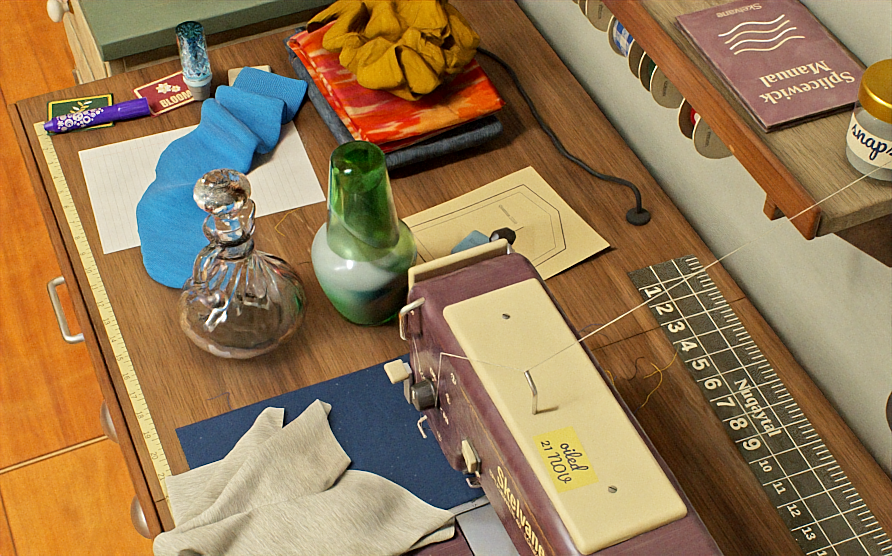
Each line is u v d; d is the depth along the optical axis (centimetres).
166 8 166.4
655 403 130.6
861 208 101.3
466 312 104.8
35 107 160.3
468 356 102.5
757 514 122.2
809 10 117.7
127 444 127.8
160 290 140.8
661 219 147.3
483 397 100.4
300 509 119.6
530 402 99.0
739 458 126.3
